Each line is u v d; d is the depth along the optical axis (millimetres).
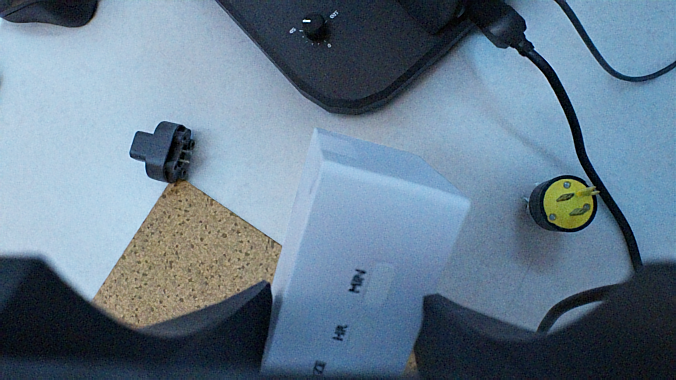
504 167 335
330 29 321
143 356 61
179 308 341
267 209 345
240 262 341
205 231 345
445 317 102
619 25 338
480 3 283
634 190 326
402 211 116
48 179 361
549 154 333
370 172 114
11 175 364
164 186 353
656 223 323
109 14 370
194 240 345
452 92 343
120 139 359
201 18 363
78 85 366
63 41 371
